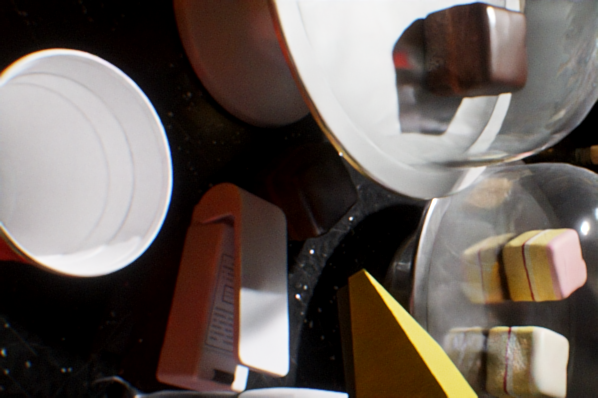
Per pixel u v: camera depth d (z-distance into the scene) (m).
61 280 0.457
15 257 0.341
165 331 0.508
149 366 0.498
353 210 0.653
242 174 0.565
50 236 0.383
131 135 0.378
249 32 0.548
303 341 0.601
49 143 0.391
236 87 0.550
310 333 0.607
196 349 0.492
